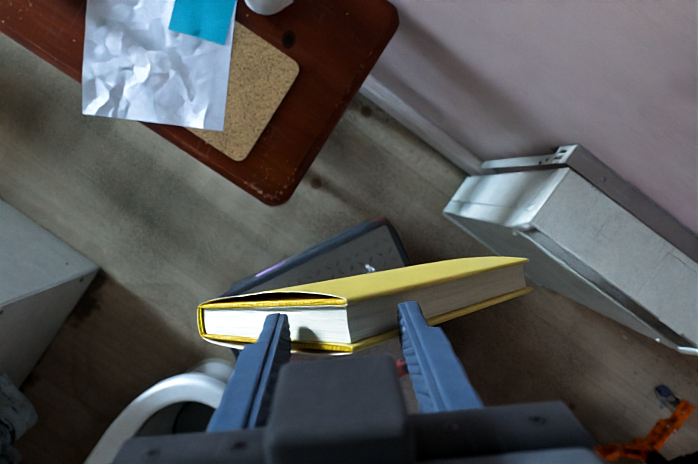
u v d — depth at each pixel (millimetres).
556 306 1540
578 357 1558
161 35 726
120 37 729
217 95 736
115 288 1502
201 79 733
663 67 470
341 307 254
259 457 131
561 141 813
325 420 106
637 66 495
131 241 1489
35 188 1467
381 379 121
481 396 1563
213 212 1486
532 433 130
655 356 1563
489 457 122
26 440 1543
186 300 1511
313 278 1318
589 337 1552
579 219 776
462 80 863
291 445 103
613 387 1570
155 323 1516
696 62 435
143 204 1479
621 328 1552
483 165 1224
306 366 131
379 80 1267
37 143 1454
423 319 242
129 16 725
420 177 1490
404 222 1502
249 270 1506
